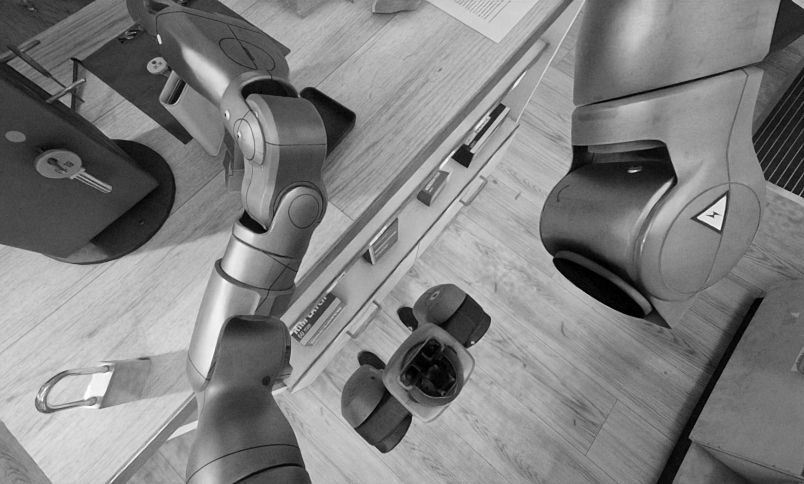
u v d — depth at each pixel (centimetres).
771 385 97.0
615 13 13.6
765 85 157.1
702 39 12.4
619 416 115.1
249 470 17.3
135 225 36.9
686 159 13.9
